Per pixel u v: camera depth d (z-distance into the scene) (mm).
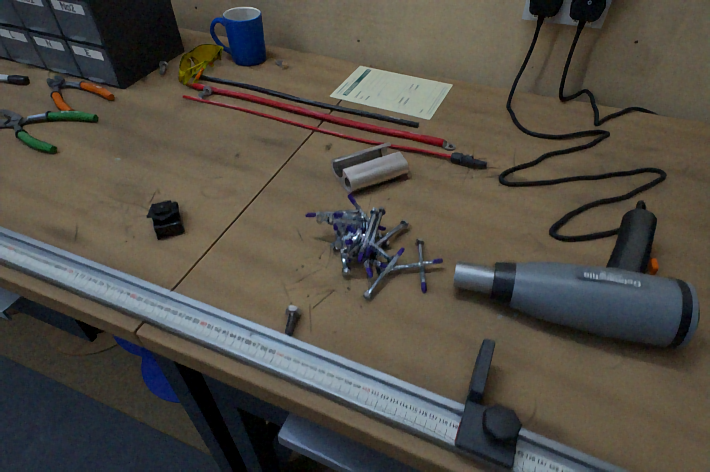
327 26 1024
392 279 580
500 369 492
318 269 593
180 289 572
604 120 827
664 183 708
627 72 849
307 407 466
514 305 521
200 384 754
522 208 672
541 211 667
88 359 1314
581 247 616
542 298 498
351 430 458
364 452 544
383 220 657
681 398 470
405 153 772
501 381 482
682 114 860
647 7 776
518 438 436
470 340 517
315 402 468
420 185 712
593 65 863
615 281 481
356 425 451
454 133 813
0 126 827
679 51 798
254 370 493
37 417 1383
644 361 498
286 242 627
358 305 552
